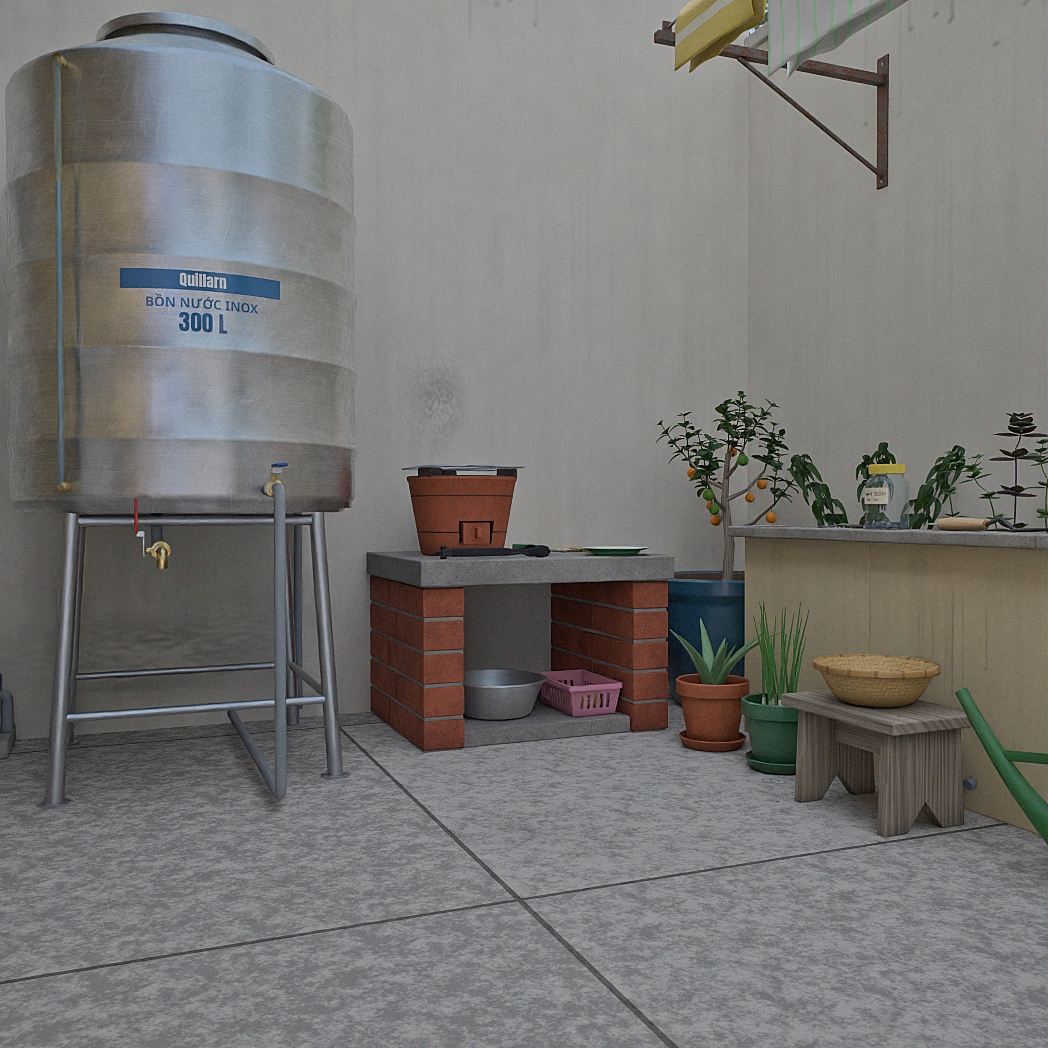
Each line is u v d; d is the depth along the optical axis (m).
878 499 2.030
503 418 2.922
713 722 2.314
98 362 1.897
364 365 2.768
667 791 1.995
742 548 3.235
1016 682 1.769
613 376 3.055
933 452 2.508
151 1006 1.137
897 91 2.617
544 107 2.959
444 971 1.220
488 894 1.463
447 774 2.125
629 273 3.071
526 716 2.523
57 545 2.486
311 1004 1.140
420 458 2.830
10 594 2.449
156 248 1.892
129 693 2.552
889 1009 1.127
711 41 2.199
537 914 1.391
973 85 2.388
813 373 2.933
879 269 2.680
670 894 1.462
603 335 3.040
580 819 1.816
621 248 3.060
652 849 1.655
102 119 1.889
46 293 1.933
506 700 2.447
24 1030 1.086
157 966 1.236
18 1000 1.152
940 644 1.929
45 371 1.937
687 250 3.146
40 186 1.936
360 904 1.427
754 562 2.485
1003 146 2.309
